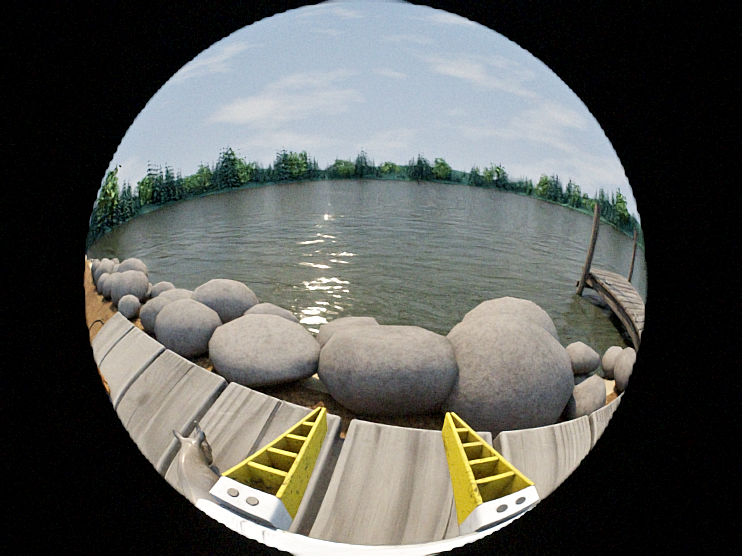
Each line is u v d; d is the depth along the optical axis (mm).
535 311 1077
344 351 775
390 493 122
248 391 209
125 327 263
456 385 686
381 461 149
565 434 129
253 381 762
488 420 567
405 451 157
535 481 96
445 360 716
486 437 158
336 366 758
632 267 1566
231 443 149
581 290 2047
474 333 763
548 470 100
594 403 463
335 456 173
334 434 175
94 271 1713
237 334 932
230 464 129
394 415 752
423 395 680
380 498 118
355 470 142
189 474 70
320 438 97
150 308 1032
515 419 531
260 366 798
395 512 106
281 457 71
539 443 135
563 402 515
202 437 109
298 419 185
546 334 672
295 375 828
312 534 83
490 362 639
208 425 160
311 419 101
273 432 169
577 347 1017
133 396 149
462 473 63
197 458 91
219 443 146
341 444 185
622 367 540
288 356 873
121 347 215
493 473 62
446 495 114
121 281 1290
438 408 742
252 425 172
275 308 1401
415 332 909
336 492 123
